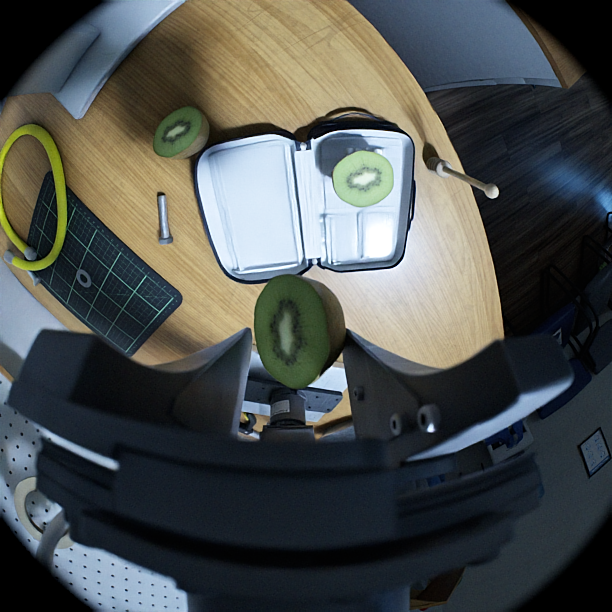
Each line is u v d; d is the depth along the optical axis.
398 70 0.167
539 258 1.298
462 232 0.287
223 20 0.121
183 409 0.057
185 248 0.287
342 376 0.435
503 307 1.574
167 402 0.051
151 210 0.251
